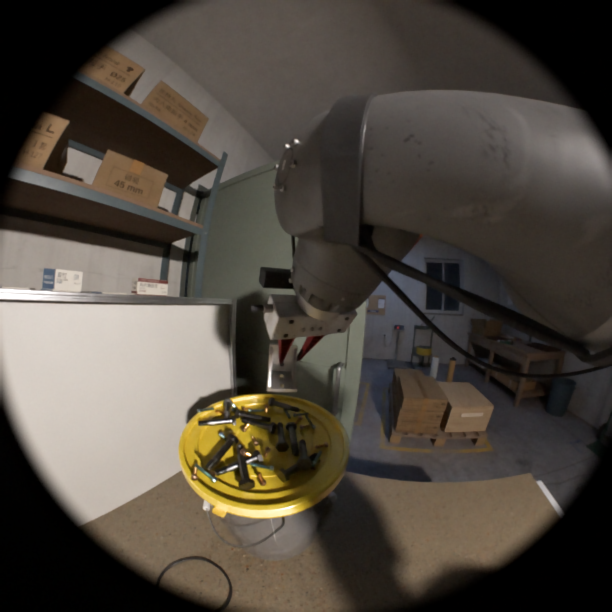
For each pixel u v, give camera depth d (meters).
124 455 0.219
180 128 0.450
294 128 1.261
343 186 0.069
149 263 0.753
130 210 0.370
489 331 2.545
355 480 0.439
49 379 0.108
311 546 0.199
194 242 0.997
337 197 0.074
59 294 0.145
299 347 0.704
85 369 0.194
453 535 0.149
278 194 0.117
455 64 0.372
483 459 0.802
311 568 0.135
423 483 0.374
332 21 0.293
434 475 0.828
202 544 0.144
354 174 0.064
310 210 0.095
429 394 1.324
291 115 1.104
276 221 0.767
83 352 0.196
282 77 0.721
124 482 0.180
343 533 0.238
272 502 0.141
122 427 0.244
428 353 3.243
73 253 0.362
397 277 3.914
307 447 0.263
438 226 0.058
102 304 0.248
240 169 1.302
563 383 0.901
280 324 0.204
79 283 0.271
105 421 0.207
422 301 3.689
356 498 0.361
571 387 0.709
